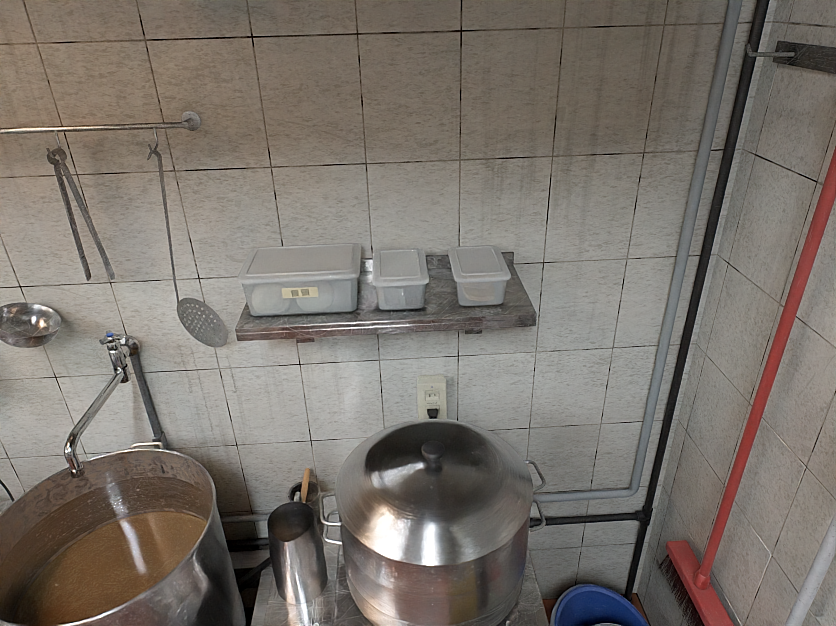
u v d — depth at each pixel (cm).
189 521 152.1
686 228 134.2
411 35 115.5
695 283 141.9
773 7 117.1
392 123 123.3
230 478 167.7
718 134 128.7
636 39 118.4
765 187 123.2
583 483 177.1
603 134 127.2
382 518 103.7
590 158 129.6
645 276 144.5
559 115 124.7
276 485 170.0
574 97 123.1
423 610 105.1
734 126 123.6
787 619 112.1
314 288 116.7
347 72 118.0
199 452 162.4
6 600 127.7
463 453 114.9
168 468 147.3
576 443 169.3
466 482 108.4
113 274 130.3
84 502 145.6
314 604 134.8
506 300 123.5
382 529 102.8
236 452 163.2
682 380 160.6
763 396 117.1
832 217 105.0
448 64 118.5
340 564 129.7
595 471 175.0
